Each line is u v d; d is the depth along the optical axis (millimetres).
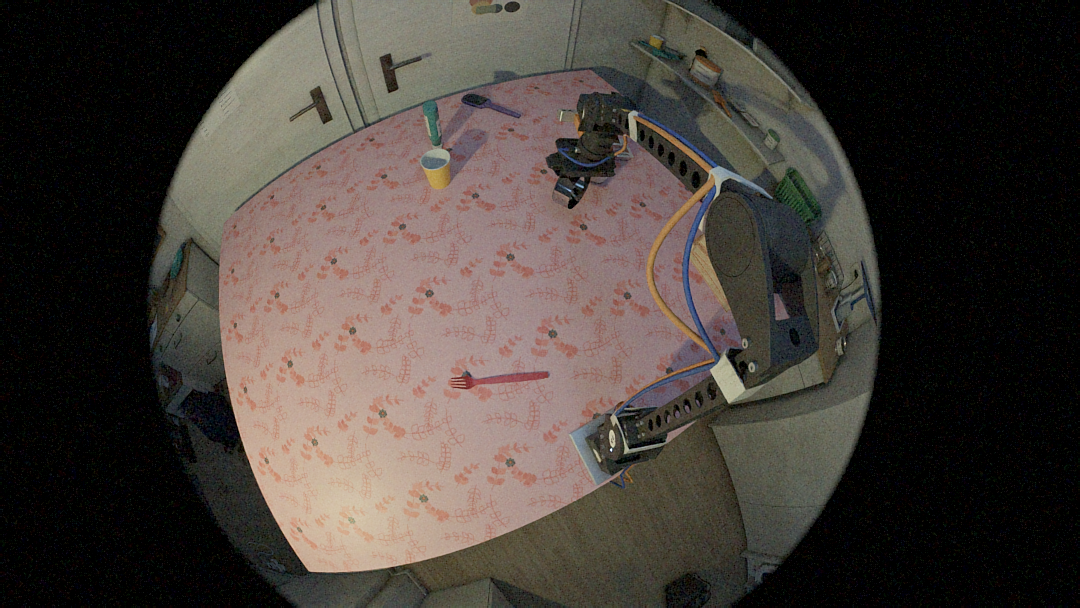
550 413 667
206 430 1012
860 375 455
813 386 839
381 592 913
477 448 640
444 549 561
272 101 633
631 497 1390
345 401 656
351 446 625
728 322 743
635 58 1239
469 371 690
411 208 813
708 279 768
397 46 759
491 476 622
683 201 858
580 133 599
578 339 718
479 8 721
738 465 1256
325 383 665
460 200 823
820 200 768
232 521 1063
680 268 784
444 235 789
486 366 694
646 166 893
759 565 902
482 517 591
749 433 1129
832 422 558
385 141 899
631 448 462
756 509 1094
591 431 640
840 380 622
